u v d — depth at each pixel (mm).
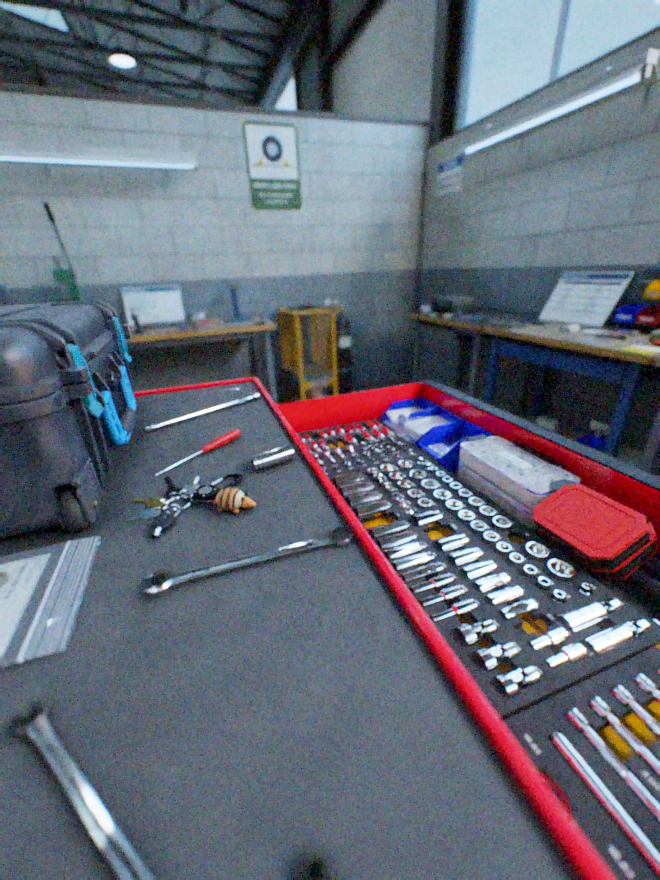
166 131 2855
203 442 662
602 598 505
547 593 516
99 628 323
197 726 251
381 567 364
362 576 364
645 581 538
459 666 272
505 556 582
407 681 271
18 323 406
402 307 4062
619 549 517
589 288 2278
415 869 189
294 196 3307
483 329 2424
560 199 2418
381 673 277
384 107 4304
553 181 2441
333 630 311
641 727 382
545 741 360
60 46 6700
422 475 813
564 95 1967
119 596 354
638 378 1672
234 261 3340
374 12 4173
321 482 517
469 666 428
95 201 2868
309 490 507
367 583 355
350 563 380
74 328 525
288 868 191
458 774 222
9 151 2380
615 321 2236
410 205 3680
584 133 2219
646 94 1916
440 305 3090
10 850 202
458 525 654
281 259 3465
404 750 234
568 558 606
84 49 6808
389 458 887
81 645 309
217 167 3043
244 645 302
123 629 321
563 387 2631
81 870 194
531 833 199
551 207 2484
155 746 241
